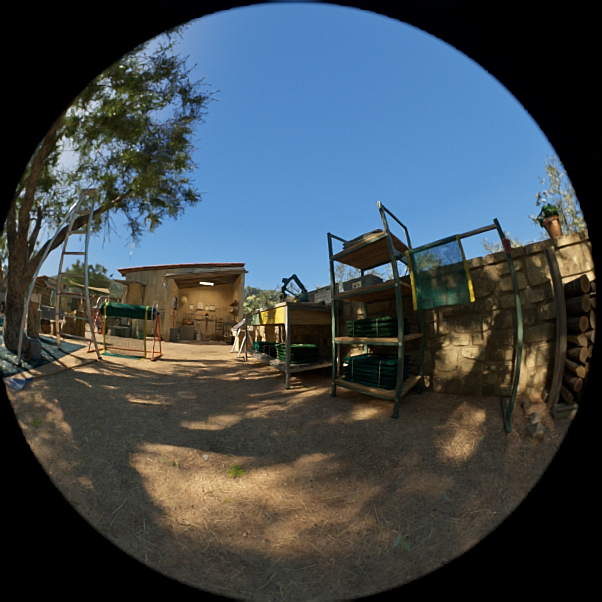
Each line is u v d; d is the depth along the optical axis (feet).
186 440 1.777
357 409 3.258
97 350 3.899
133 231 6.727
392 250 3.062
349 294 4.103
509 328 1.621
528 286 1.174
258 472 1.424
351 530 0.478
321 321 6.123
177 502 0.585
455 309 2.970
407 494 0.723
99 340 7.672
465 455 0.812
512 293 1.602
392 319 3.250
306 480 1.305
